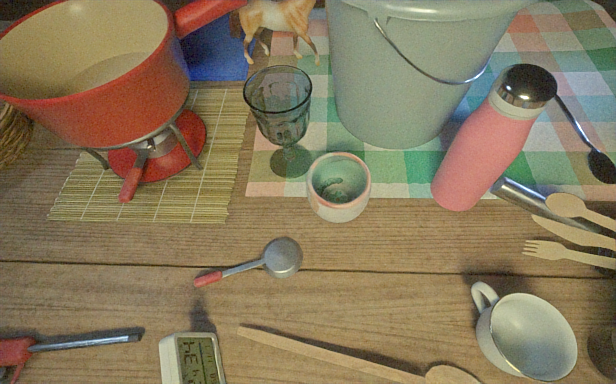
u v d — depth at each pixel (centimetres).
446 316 39.7
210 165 53.4
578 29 67.7
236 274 43.8
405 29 32.4
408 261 43.6
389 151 53.3
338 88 48.5
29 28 41.4
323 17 75.0
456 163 39.1
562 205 40.6
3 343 38.5
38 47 42.7
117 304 42.5
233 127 57.7
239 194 50.7
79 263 46.2
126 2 44.2
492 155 34.7
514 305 36.7
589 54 63.5
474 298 37.4
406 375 34.9
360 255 44.4
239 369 37.7
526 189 42.0
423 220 46.8
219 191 50.6
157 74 37.1
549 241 42.1
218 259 45.1
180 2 225.8
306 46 69.6
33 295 43.7
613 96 57.3
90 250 46.8
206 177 52.1
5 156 54.7
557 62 62.9
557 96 57.1
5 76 38.0
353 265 43.7
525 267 42.4
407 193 48.9
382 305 40.8
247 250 45.6
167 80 39.1
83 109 34.1
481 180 38.7
